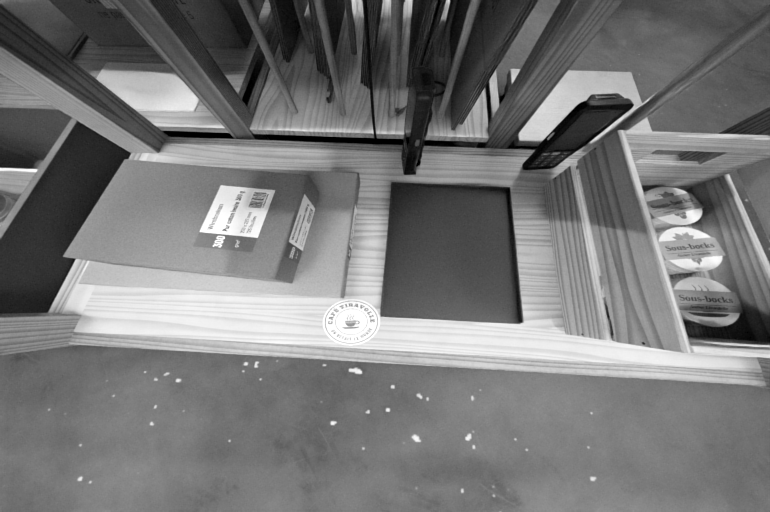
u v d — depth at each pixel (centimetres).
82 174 50.8
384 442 49.3
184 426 50.5
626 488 46.6
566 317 39.2
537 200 47.2
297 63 66.3
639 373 37.2
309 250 40.4
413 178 49.2
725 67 83.9
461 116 53.8
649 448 48.6
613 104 33.5
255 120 59.7
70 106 39.8
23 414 51.5
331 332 39.4
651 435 49.3
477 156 50.8
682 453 48.3
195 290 41.7
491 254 43.5
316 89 63.0
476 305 40.6
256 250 33.4
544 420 50.3
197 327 40.0
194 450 49.1
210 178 37.4
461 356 38.2
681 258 37.8
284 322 40.1
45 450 49.4
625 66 84.4
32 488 47.4
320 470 47.9
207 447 49.3
